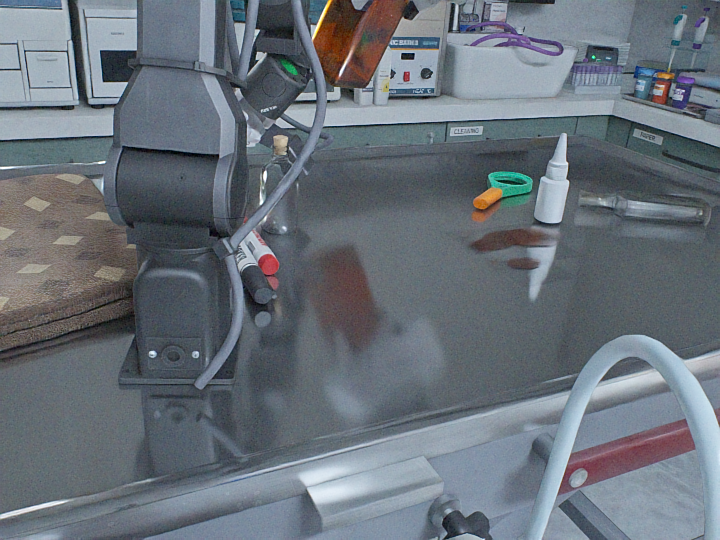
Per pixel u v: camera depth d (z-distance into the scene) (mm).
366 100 1760
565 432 143
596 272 681
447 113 1856
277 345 516
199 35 414
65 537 339
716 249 762
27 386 449
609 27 2737
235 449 405
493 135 1978
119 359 485
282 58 732
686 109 1926
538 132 2045
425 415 432
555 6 2586
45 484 370
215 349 472
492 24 2204
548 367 512
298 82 721
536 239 751
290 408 445
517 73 1944
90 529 343
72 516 338
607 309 607
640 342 116
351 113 1732
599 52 2435
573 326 574
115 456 393
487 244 728
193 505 366
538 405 459
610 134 2151
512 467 482
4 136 1414
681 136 1921
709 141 1818
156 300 435
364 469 411
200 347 451
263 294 564
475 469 465
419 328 554
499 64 1900
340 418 439
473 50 1841
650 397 521
